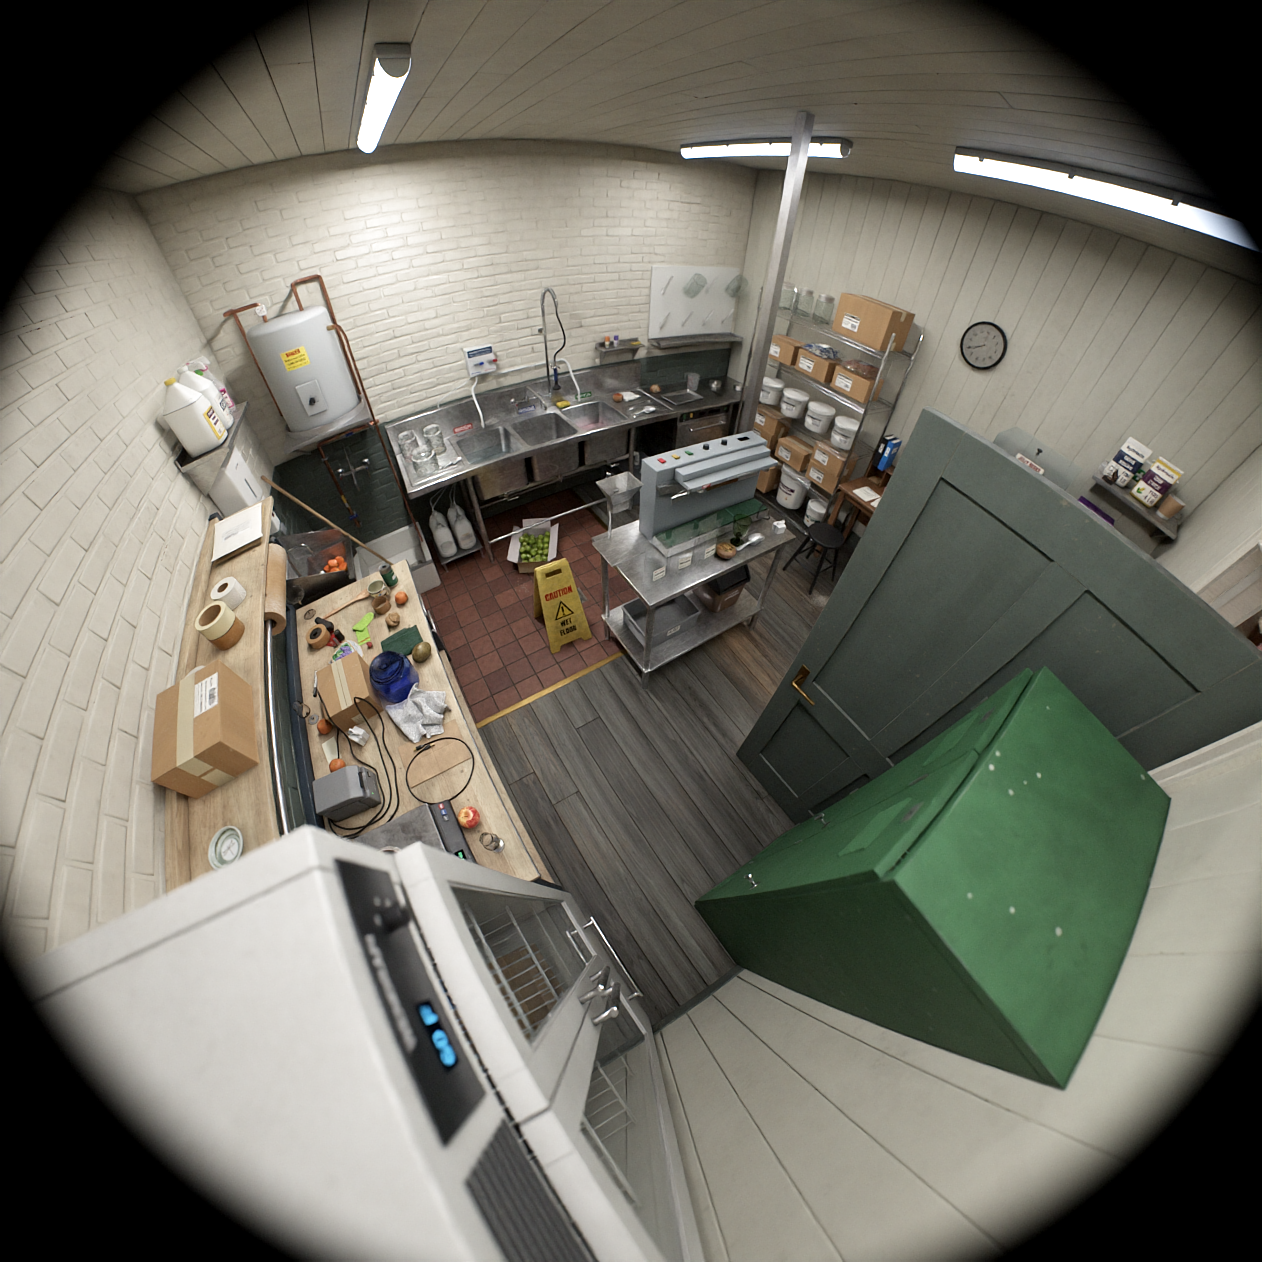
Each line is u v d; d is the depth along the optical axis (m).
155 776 0.559
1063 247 1.261
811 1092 0.562
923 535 0.910
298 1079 0.183
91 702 0.519
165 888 0.511
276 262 1.436
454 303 2.177
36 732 0.384
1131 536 1.603
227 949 0.228
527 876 1.181
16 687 0.369
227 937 0.233
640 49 0.632
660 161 2.040
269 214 1.259
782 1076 0.667
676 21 0.499
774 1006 1.041
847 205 2.028
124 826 0.492
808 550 3.524
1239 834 0.309
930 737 1.139
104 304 0.724
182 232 1.080
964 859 0.447
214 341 1.491
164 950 0.213
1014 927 0.385
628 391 3.362
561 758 2.335
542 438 3.174
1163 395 1.213
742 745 2.256
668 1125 0.576
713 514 2.209
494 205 1.835
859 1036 0.642
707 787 2.269
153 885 0.494
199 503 1.172
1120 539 0.522
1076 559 0.607
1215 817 0.364
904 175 1.511
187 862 0.571
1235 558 0.717
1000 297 1.651
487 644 2.783
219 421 1.144
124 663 0.637
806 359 2.696
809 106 0.895
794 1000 0.997
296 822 1.098
